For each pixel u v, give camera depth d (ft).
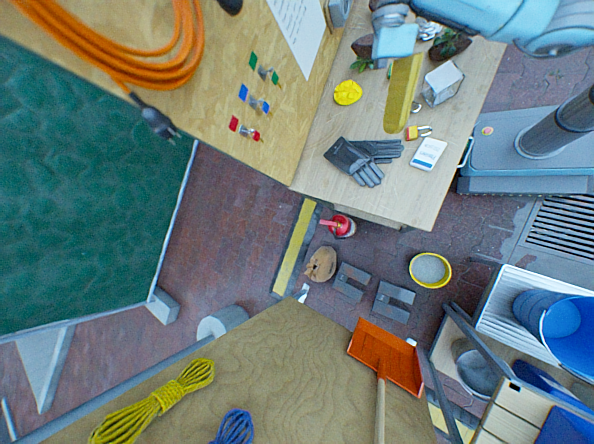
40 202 4.535
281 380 2.468
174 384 1.797
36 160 4.342
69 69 0.900
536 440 1.876
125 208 5.942
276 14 1.718
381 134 2.430
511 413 1.977
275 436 1.861
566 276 3.617
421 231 4.630
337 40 2.685
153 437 1.574
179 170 7.035
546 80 3.924
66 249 5.233
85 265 5.653
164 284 8.485
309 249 5.783
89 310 6.155
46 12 0.687
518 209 3.956
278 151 2.393
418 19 2.272
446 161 2.126
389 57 1.438
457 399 4.133
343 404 2.432
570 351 2.479
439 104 2.193
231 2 1.132
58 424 3.050
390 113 1.713
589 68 3.689
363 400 2.588
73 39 0.759
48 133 4.285
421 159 2.158
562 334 2.711
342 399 2.496
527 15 1.231
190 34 1.066
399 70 1.528
